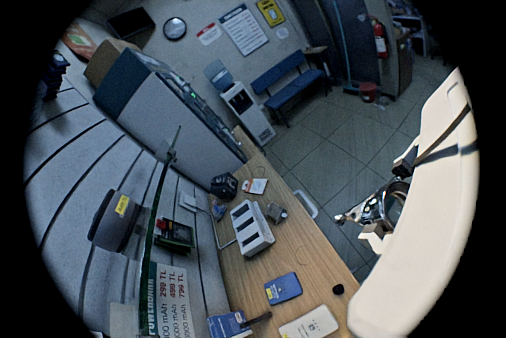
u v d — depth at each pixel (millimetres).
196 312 237
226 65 1681
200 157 657
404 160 92
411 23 905
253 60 1746
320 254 298
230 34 1447
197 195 643
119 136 398
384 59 863
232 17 1315
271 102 1936
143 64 365
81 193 188
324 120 1741
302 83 1767
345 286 218
